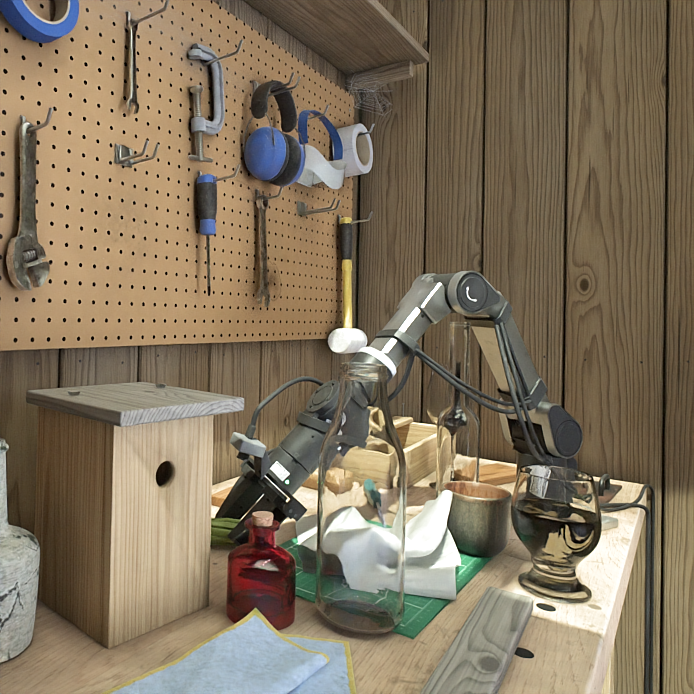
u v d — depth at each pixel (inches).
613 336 48.75
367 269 61.93
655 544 46.74
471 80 56.10
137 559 22.97
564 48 51.40
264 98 43.33
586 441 49.72
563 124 51.31
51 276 31.57
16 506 31.23
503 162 54.17
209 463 25.49
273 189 48.17
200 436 25.13
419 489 43.69
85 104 33.22
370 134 62.09
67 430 24.50
